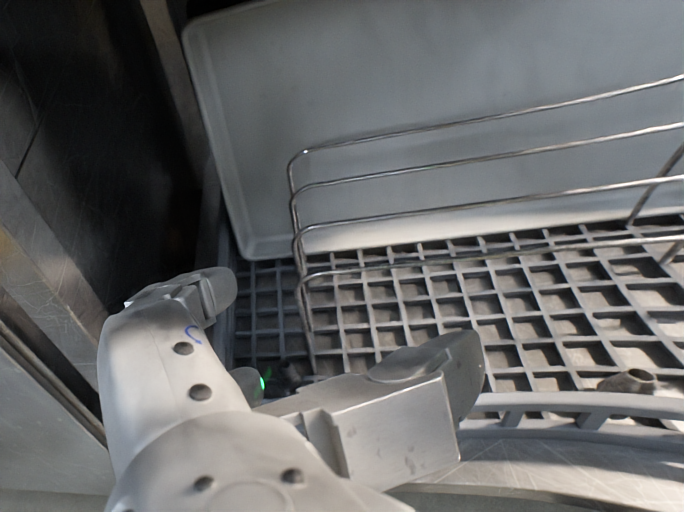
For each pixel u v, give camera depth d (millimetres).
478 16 563
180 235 967
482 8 557
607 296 633
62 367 513
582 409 496
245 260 865
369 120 670
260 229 828
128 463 124
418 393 139
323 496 80
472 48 587
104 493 758
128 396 137
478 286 697
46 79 547
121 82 756
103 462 643
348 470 137
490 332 652
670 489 517
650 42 565
